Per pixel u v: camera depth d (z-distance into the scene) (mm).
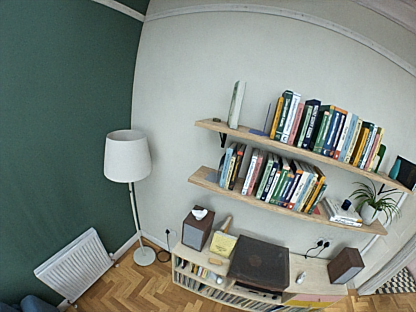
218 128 704
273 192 725
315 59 608
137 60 987
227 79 820
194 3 707
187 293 1144
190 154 1062
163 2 759
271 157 754
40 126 464
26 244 350
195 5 711
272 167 697
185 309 967
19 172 361
